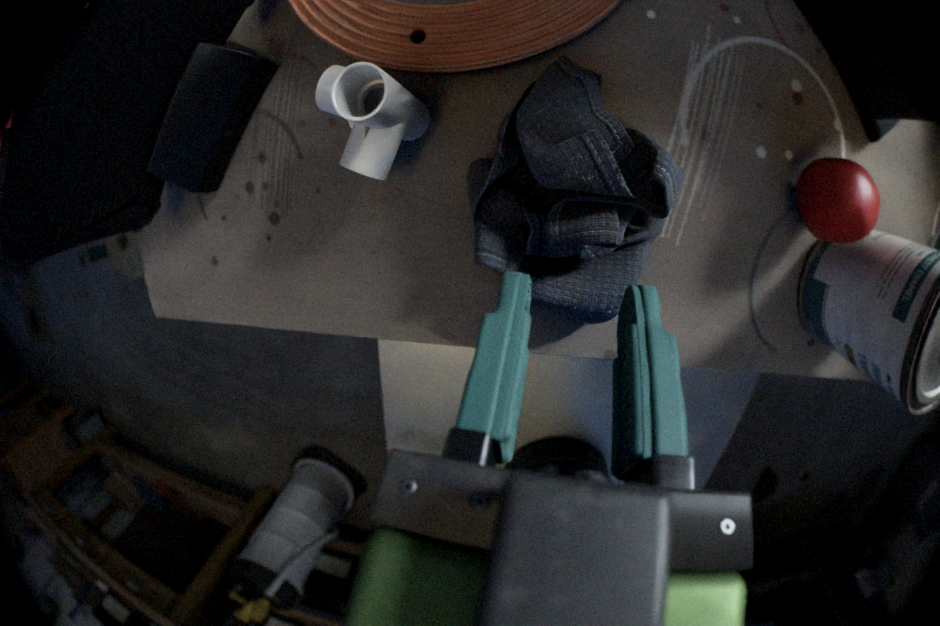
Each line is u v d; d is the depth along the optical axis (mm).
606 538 51
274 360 1227
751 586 1118
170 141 175
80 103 94
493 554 52
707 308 233
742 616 52
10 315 1596
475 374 108
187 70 147
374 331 275
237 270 267
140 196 192
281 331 1167
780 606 1176
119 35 85
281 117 210
